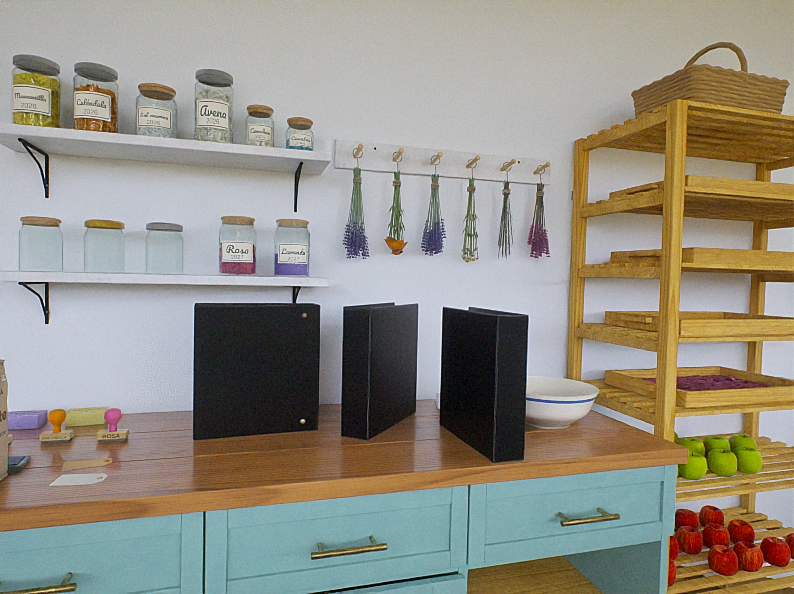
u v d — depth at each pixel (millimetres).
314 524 947
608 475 1116
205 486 892
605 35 1709
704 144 1650
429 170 1536
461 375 1175
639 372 1695
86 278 1141
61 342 1298
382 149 1493
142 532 858
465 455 1078
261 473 955
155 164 1343
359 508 962
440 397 1287
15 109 1138
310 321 1209
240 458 1030
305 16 1435
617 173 1743
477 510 1031
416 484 978
